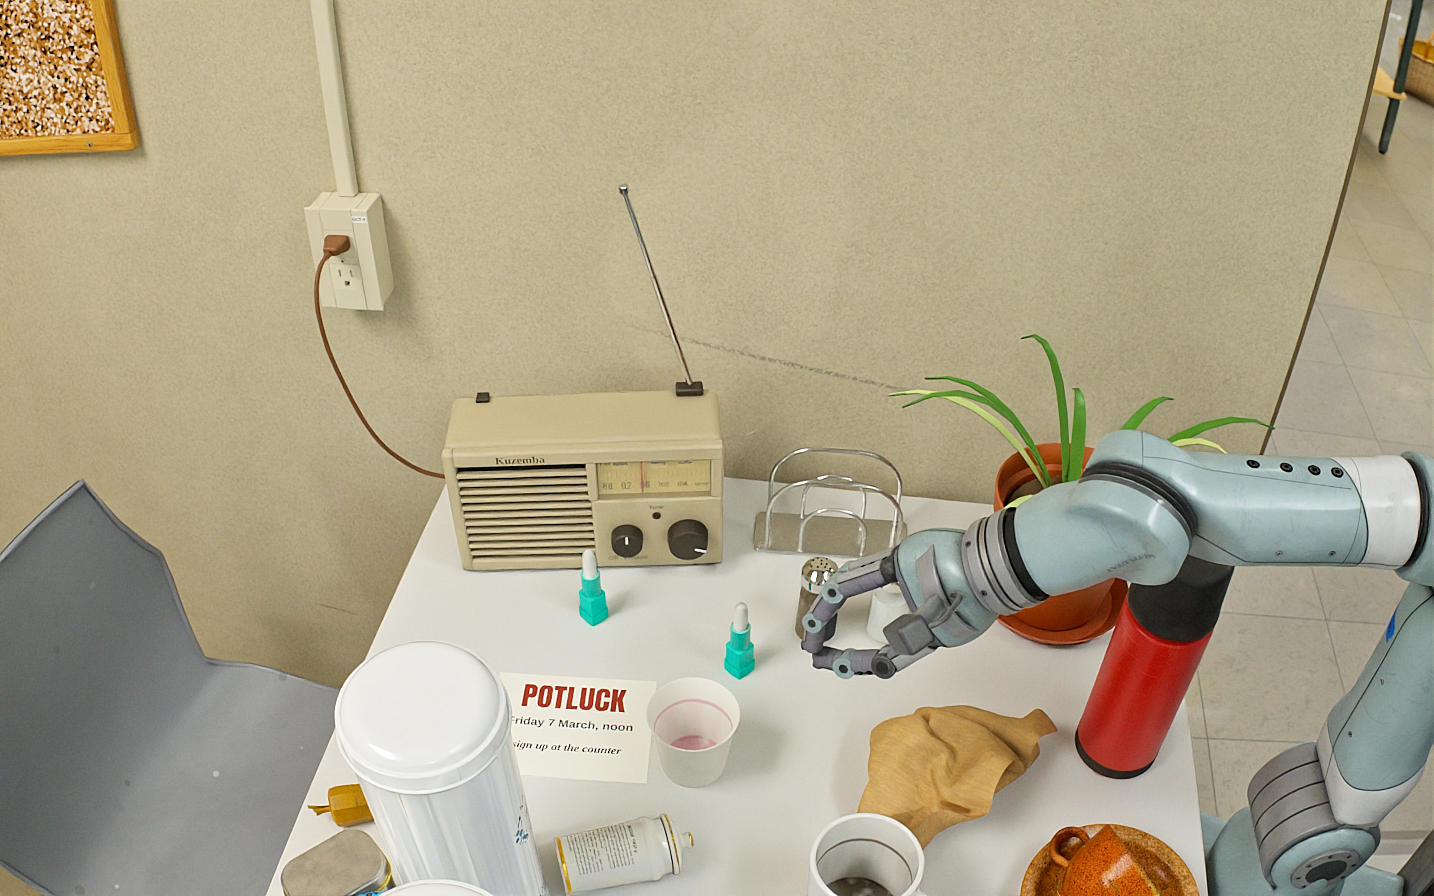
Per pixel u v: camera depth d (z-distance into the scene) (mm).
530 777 928
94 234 1159
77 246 1173
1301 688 1913
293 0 960
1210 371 1074
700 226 1062
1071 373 1102
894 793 876
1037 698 996
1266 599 2087
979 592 662
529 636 1047
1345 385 2642
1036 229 1012
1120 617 857
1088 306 1052
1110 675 875
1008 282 1051
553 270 1115
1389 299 2983
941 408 1152
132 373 1285
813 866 764
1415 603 665
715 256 1080
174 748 1235
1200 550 629
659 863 828
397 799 640
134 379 1290
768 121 986
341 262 1092
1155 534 584
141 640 1214
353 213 1055
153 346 1252
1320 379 2658
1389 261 3162
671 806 910
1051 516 630
